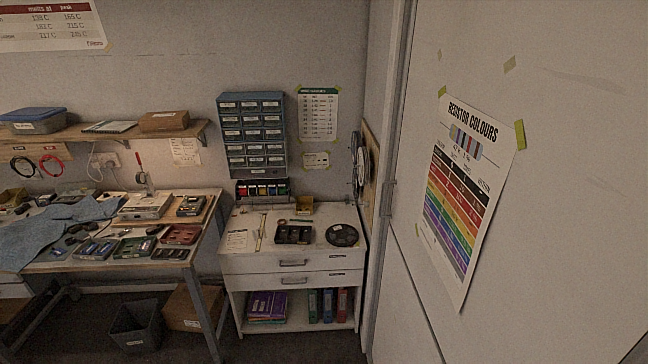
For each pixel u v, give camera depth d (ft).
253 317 5.997
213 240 6.507
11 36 4.363
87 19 4.309
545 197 1.318
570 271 1.199
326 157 5.626
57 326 6.343
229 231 5.276
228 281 5.147
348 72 4.875
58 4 4.196
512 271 1.554
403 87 3.166
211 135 5.300
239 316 5.896
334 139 5.453
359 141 4.778
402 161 3.351
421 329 2.916
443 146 2.300
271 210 5.827
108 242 4.298
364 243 4.981
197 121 5.018
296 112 5.167
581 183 1.138
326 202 6.050
